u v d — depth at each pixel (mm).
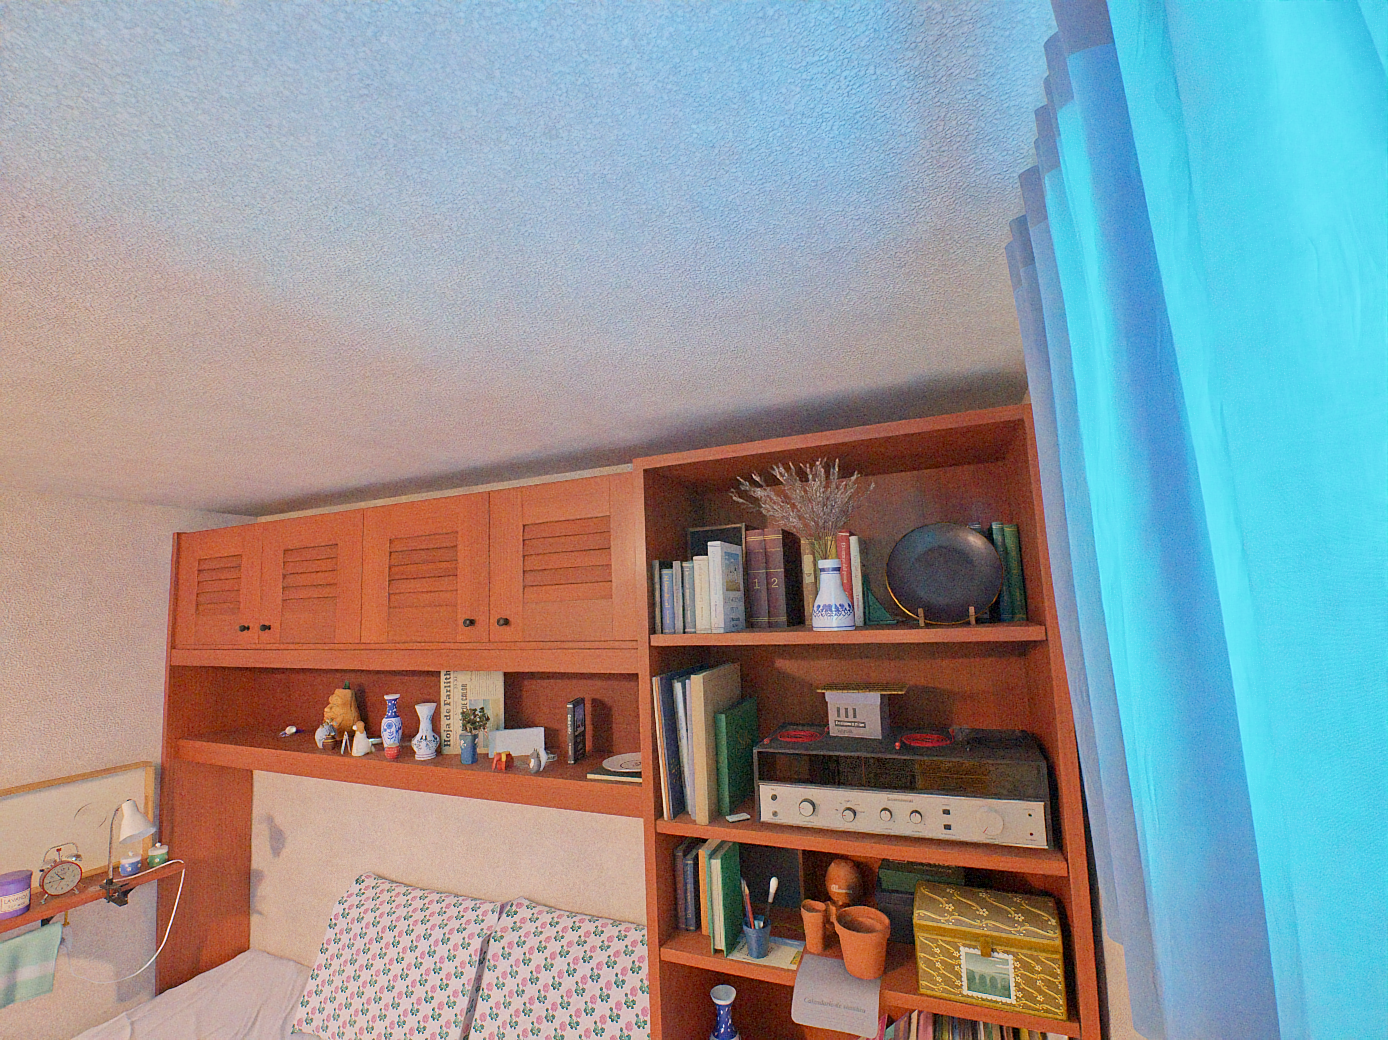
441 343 995
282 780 2398
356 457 1693
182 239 683
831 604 1251
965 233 743
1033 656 1261
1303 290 195
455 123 541
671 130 562
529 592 1634
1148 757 340
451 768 1704
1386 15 139
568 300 874
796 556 1629
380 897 1989
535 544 1642
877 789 1181
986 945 1053
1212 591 331
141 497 2097
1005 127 570
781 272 821
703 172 621
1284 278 200
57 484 1843
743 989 1602
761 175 629
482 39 460
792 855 1436
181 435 1415
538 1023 1575
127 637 2141
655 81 507
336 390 1181
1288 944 240
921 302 920
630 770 1522
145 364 1013
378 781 1812
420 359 1055
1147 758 341
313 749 1992
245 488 2028
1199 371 283
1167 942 329
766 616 1484
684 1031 1372
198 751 2173
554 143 572
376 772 1819
